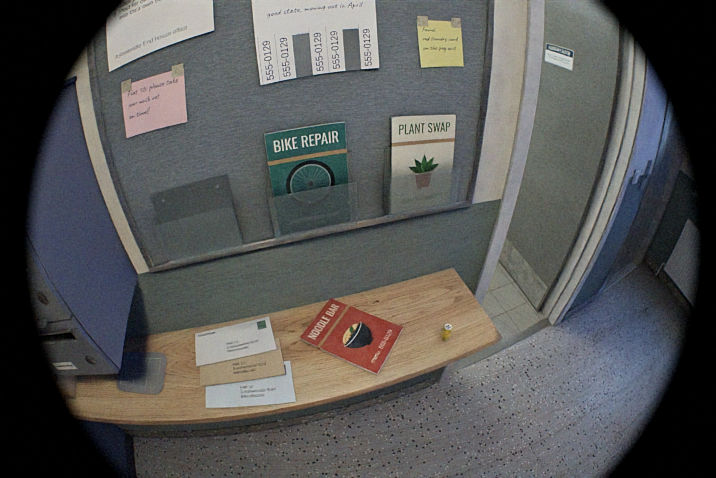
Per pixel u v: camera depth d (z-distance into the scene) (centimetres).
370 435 130.0
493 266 99.7
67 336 30.8
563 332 169.1
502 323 180.2
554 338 166.5
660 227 188.8
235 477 105.8
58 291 26.8
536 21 50.1
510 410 133.8
